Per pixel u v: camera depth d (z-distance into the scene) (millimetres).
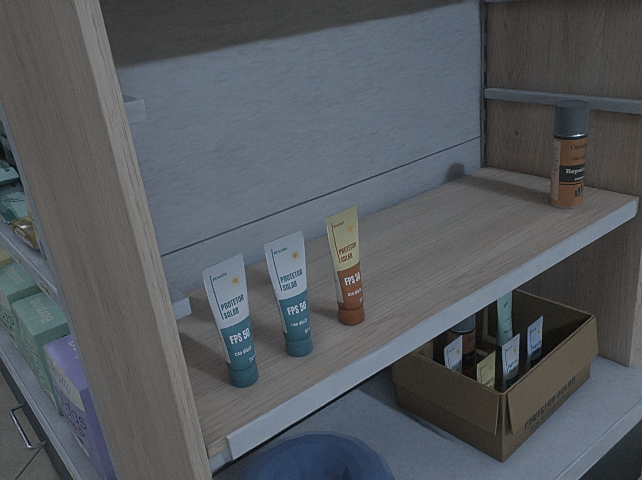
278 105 957
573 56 1088
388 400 1198
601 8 1024
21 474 1499
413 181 1195
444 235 1014
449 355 1082
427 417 1129
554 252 932
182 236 912
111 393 789
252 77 916
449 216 1084
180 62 841
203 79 868
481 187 1197
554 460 1019
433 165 1219
